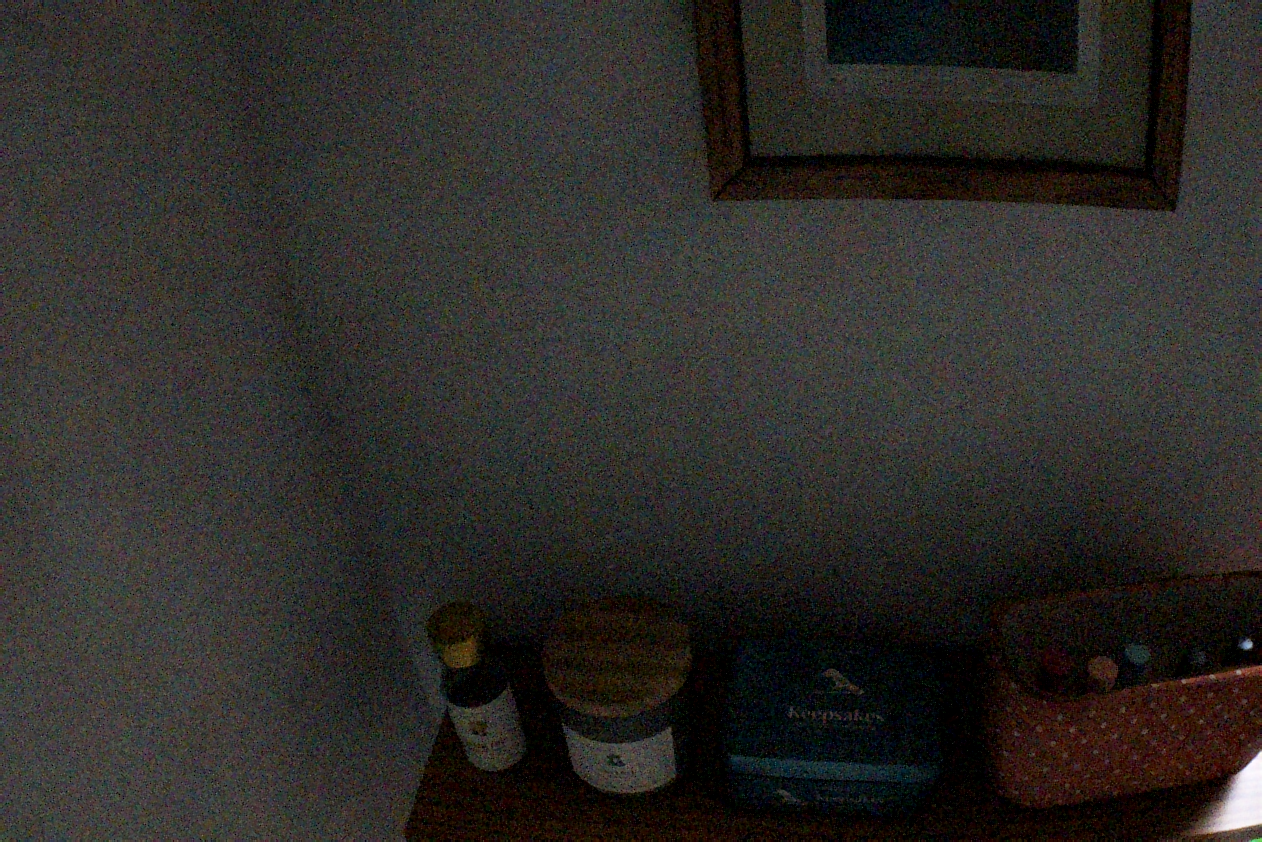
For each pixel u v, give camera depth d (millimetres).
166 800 344
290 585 470
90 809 293
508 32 378
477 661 457
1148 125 334
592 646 464
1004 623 443
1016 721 406
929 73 348
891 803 445
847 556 519
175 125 357
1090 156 351
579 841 469
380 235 445
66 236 294
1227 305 390
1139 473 456
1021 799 427
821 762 433
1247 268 376
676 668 445
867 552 515
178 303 371
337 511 528
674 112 390
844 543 514
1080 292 404
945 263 409
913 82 351
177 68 353
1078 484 467
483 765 498
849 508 499
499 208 429
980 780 464
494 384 487
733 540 524
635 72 381
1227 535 469
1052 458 460
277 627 454
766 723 456
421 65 391
